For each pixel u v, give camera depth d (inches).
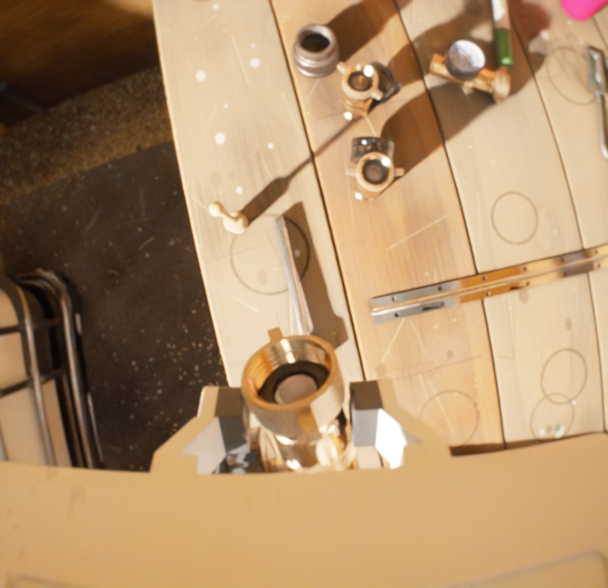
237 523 4.13
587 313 18.95
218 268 19.56
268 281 19.50
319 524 4.10
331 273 19.38
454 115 18.80
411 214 19.10
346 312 19.43
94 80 52.07
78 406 51.95
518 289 18.93
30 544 3.74
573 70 18.34
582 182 18.64
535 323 19.09
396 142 18.97
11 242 56.26
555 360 19.12
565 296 18.96
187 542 3.94
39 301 52.48
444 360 19.33
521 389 19.26
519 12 18.30
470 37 18.54
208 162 19.36
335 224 19.26
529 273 18.72
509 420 19.34
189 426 5.73
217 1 18.96
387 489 4.40
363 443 6.23
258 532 4.05
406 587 3.46
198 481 4.60
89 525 4.03
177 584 3.55
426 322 19.29
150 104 54.63
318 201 19.25
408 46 18.70
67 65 45.96
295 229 19.35
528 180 18.79
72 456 53.31
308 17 18.82
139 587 3.49
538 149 18.69
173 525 4.10
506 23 17.75
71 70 47.45
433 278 19.19
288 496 4.40
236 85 19.14
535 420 19.29
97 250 55.73
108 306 56.01
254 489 4.48
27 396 43.16
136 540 3.93
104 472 4.68
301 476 4.65
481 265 19.08
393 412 5.82
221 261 19.54
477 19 18.47
